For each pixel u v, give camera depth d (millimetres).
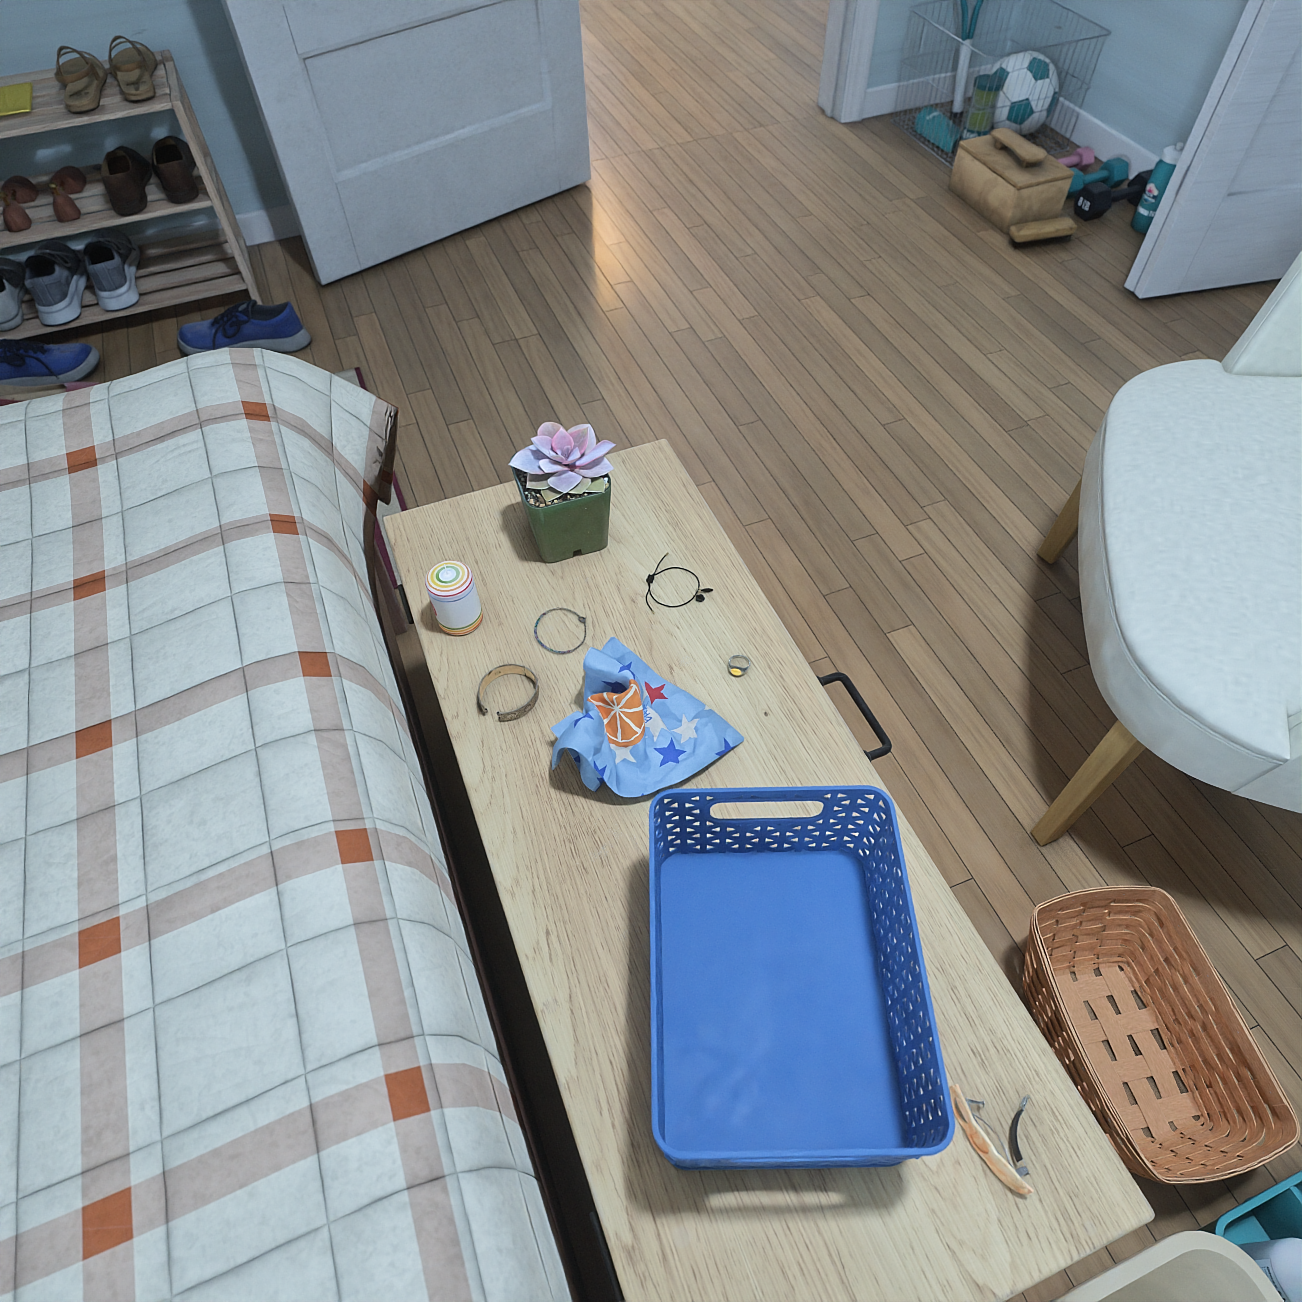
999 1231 649
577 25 2238
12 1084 605
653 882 692
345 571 952
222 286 2137
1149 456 1199
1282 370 1305
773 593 1621
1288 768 961
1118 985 1192
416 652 1554
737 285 2228
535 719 921
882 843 752
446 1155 574
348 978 628
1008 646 1540
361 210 2183
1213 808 1350
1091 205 2346
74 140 2077
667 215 2442
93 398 1028
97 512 935
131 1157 575
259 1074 593
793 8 3349
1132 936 1180
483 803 864
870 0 2516
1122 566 1102
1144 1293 910
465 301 2206
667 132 2746
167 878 686
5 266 2113
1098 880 1285
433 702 1490
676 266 2286
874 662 1525
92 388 1052
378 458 1158
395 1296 516
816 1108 693
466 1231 549
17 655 826
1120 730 1103
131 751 758
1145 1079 1124
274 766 729
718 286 2227
